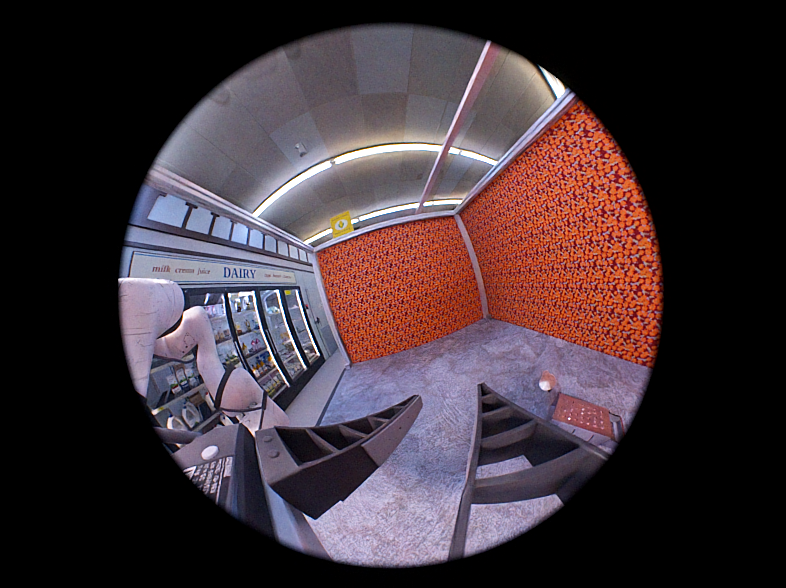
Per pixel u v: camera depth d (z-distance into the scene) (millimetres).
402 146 1218
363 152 1232
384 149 1283
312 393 1724
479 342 713
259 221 312
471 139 795
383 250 972
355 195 2592
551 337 285
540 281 375
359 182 2158
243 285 1218
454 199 3612
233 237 865
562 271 197
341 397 577
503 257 647
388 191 2794
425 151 1432
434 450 176
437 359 741
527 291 498
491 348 590
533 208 248
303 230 3095
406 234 971
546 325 343
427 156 1591
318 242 4287
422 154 1530
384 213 3955
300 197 1812
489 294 919
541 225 249
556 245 197
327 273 967
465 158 1483
